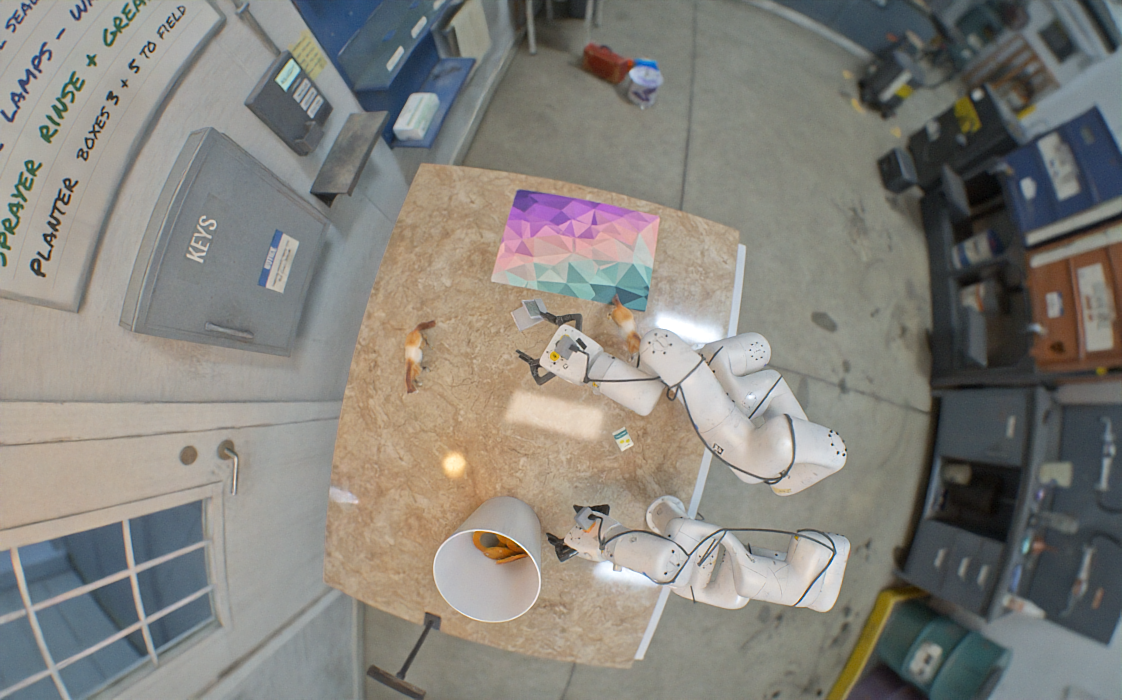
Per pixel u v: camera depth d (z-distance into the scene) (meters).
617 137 1.800
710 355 0.688
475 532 0.884
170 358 0.482
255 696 0.640
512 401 0.975
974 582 0.917
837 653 1.546
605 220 1.014
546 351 0.661
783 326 1.718
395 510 0.948
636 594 0.931
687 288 1.002
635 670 1.564
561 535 0.946
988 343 1.502
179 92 0.293
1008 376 1.026
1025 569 0.713
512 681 1.554
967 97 1.043
